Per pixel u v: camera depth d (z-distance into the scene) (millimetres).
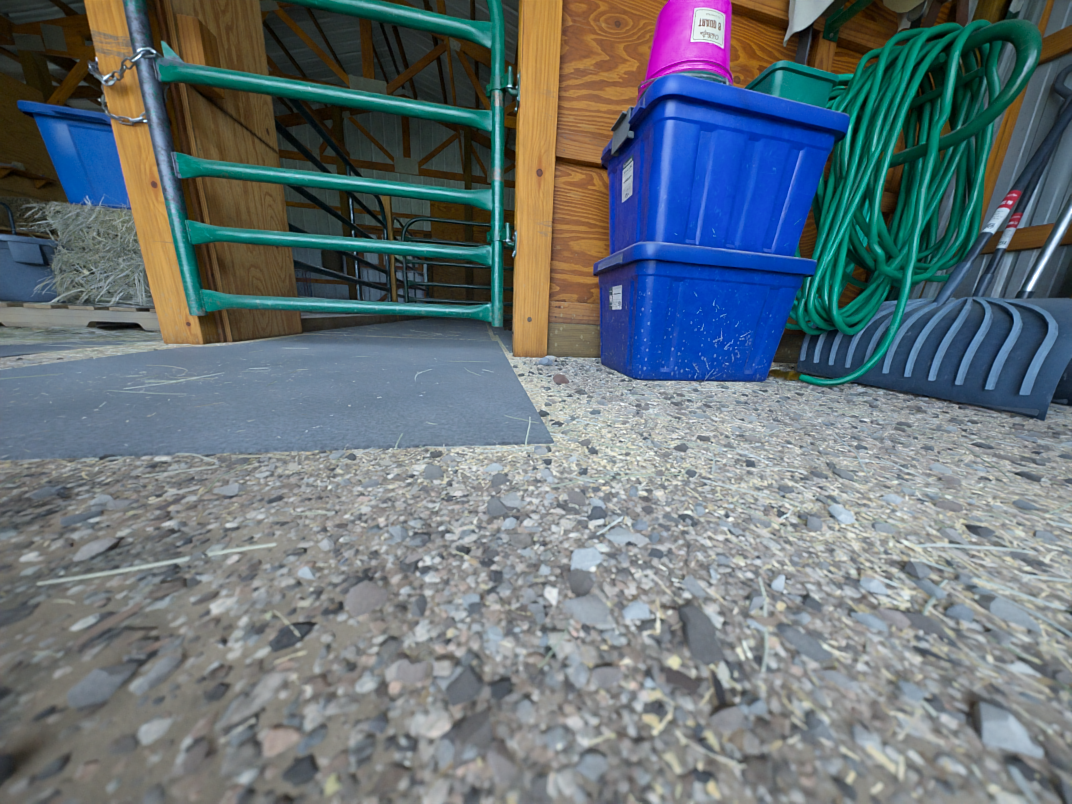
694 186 884
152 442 409
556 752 141
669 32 896
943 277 1214
